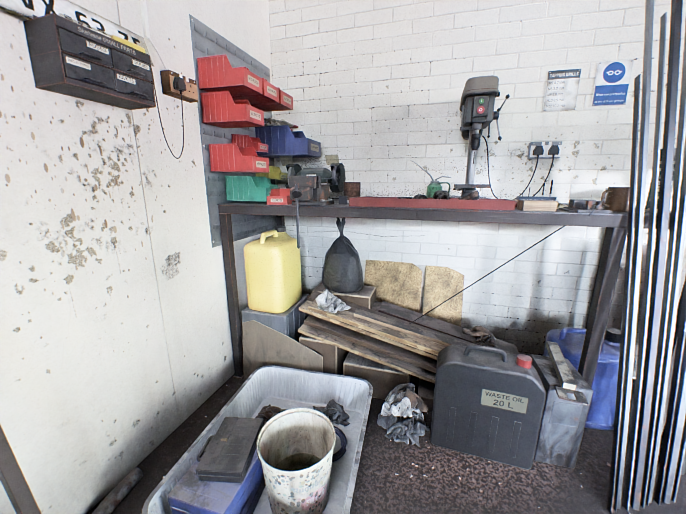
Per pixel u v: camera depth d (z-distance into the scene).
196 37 1.321
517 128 1.621
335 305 1.621
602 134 1.518
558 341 1.408
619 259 1.079
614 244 1.073
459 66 1.633
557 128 1.568
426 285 1.919
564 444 1.165
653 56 1.392
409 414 1.277
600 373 1.294
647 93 1.025
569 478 1.138
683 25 1.336
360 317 1.550
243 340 1.700
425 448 1.280
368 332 1.482
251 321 1.669
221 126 1.476
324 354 1.598
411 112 1.756
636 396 1.017
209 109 1.359
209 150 1.438
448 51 1.632
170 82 1.162
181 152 1.214
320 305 1.568
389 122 1.803
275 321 1.633
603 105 1.487
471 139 1.450
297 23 1.826
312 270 2.180
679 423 1.009
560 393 1.072
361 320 1.535
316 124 1.933
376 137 1.844
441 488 1.108
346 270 1.695
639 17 1.375
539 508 1.033
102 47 0.844
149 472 1.165
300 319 1.817
